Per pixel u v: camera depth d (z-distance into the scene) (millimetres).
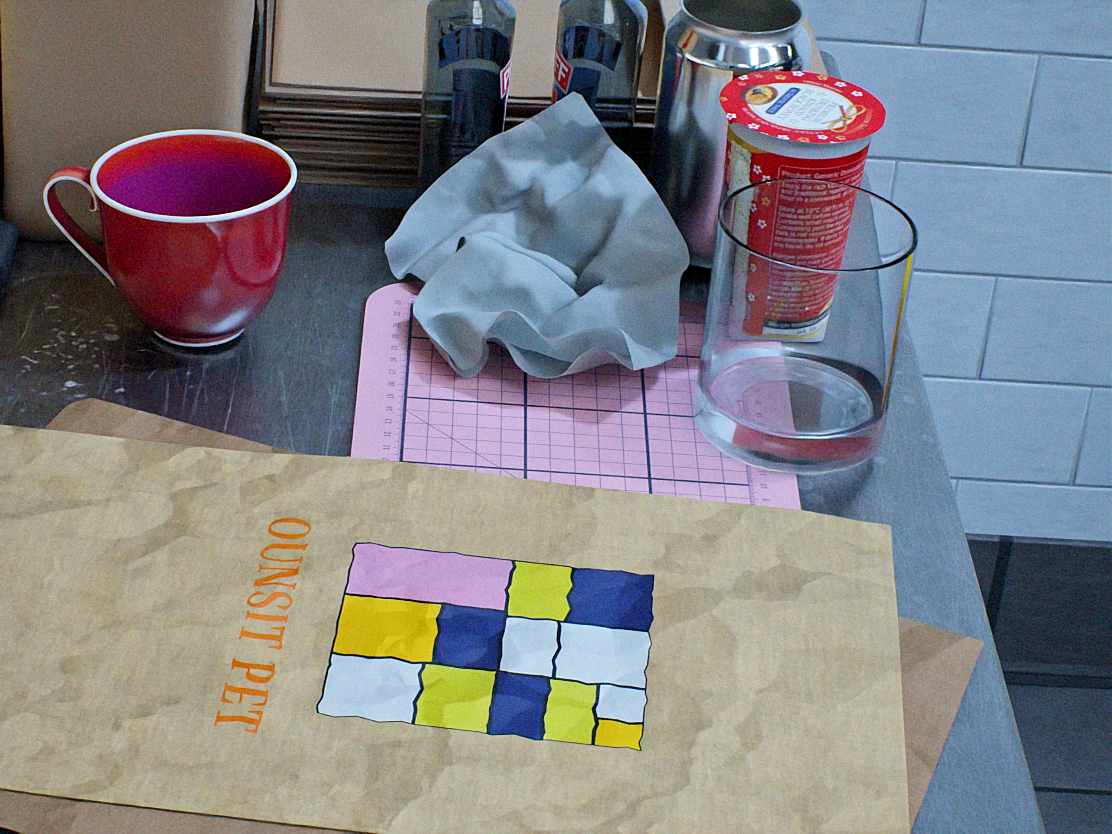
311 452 1129
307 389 1171
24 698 972
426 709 985
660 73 1253
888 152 2321
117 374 1170
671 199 1263
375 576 1046
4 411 1138
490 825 933
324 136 1320
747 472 1133
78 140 1239
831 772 972
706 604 1046
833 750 982
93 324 1203
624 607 1041
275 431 1141
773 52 1222
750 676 1013
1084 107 2301
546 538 1077
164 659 999
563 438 1145
